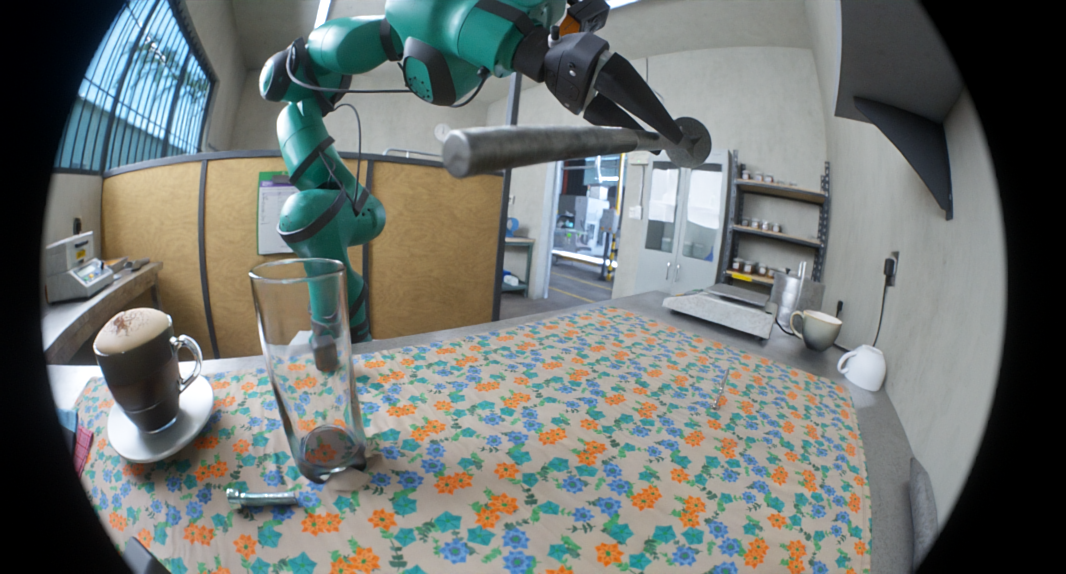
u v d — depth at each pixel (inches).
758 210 77.26
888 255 13.06
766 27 50.42
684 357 16.44
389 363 12.89
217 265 31.95
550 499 6.76
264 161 34.21
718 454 8.12
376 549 4.40
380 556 4.25
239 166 31.31
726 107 79.09
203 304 30.73
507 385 12.50
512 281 159.57
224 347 34.24
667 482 7.20
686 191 82.17
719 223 75.30
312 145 17.27
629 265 118.34
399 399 10.40
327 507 5.06
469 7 7.96
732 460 7.69
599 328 20.61
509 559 4.84
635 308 26.71
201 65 36.92
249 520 3.51
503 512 6.21
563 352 16.32
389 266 53.90
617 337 19.15
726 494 6.27
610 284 225.14
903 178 8.84
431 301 61.43
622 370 14.60
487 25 8.20
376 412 9.36
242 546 2.71
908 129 4.35
